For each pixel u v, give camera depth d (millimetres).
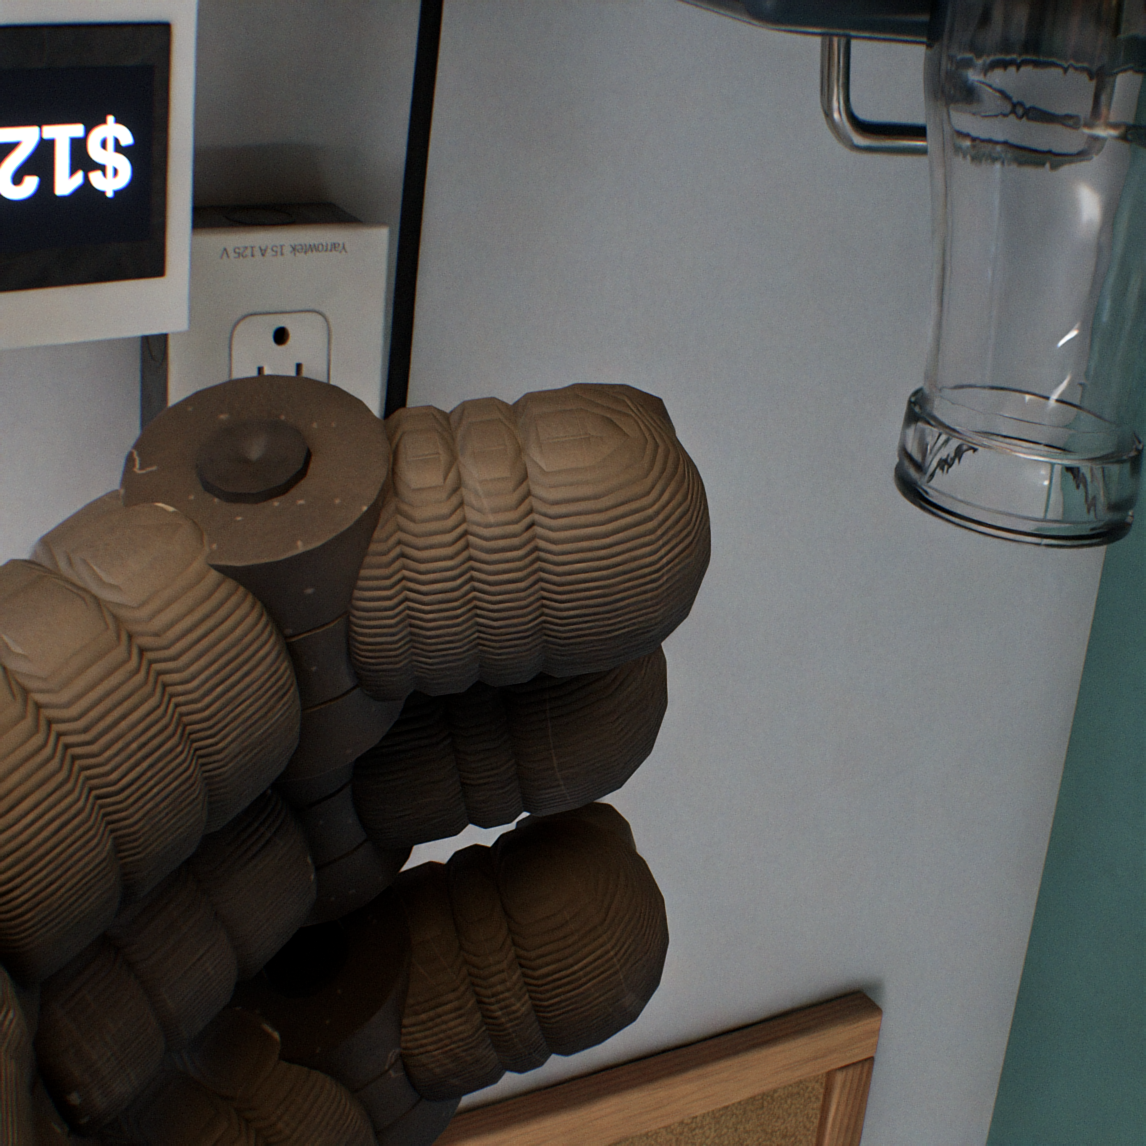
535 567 92
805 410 741
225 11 549
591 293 664
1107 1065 919
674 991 822
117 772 82
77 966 96
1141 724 873
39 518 576
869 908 877
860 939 882
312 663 91
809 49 677
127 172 374
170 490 89
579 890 118
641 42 636
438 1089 119
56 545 87
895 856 874
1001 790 901
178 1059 114
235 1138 110
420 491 91
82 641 82
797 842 832
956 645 843
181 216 388
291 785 105
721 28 652
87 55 360
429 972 116
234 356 552
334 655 92
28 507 573
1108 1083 920
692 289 688
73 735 81
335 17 570
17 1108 73
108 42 362
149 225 382
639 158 654
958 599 833
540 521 92
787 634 781
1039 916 951
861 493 775
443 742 108
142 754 83
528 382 663
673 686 755
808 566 773
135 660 83
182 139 382
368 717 96
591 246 656
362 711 96
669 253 676
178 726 84
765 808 812
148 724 83
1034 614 867
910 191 730
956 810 887
